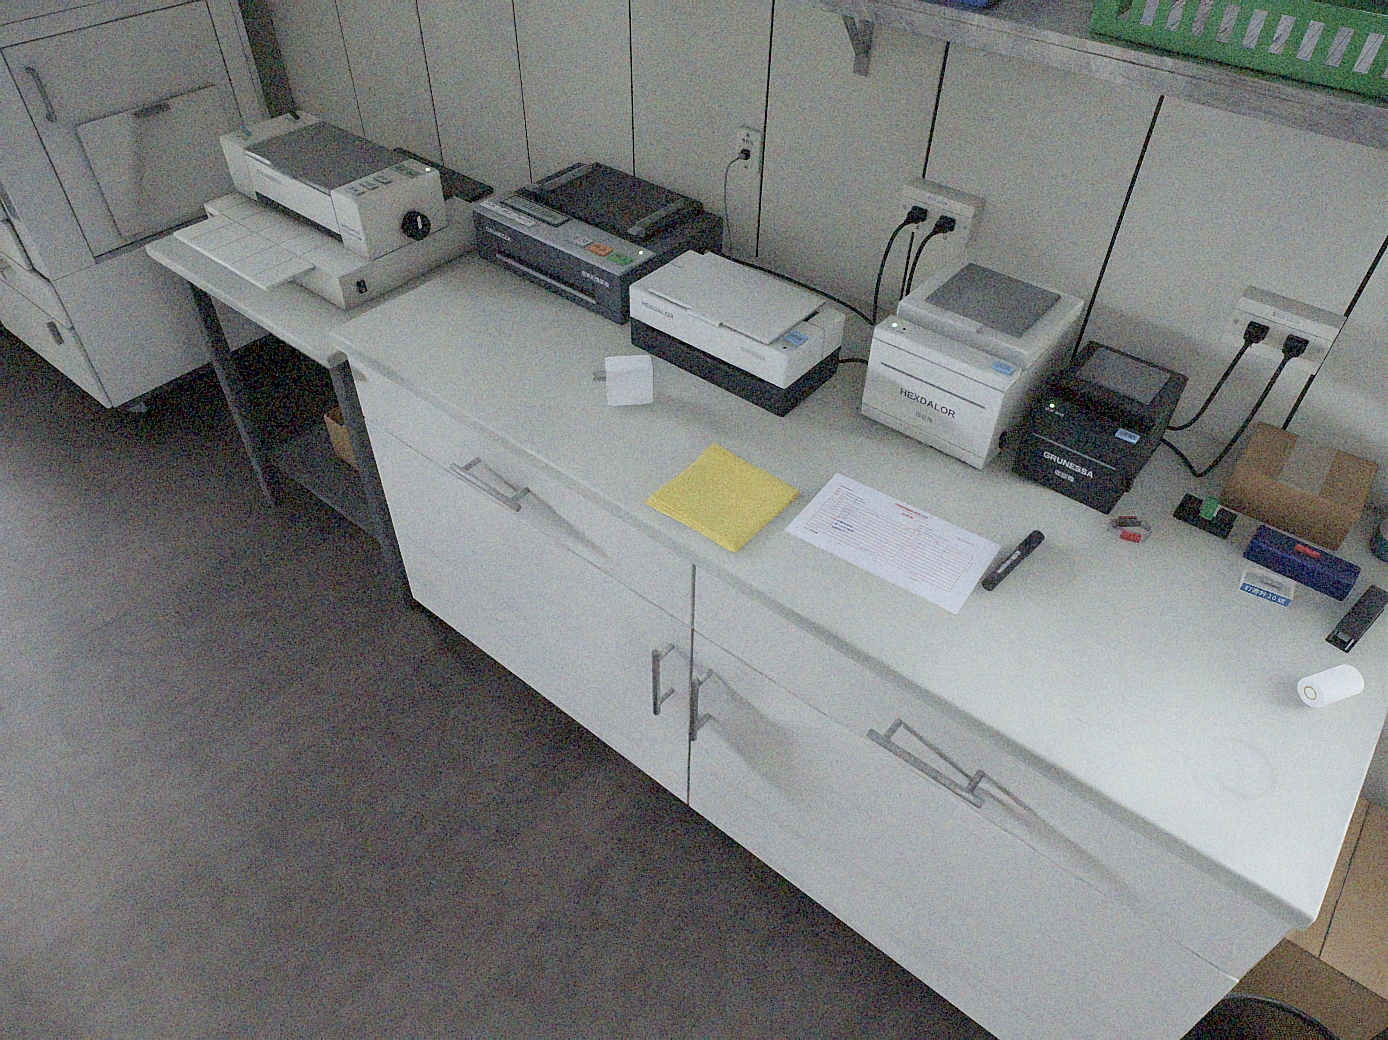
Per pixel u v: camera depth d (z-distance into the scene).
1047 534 1.264
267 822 1.770
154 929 1.626
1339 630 1.122
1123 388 1.284
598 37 1.768
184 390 2.718
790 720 1.343
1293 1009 1.285
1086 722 1.053
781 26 1.518
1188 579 1.210
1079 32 0.982
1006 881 1.215
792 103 1.579
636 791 1.827
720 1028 1.527
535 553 1.575
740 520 1.266
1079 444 1.251
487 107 2.067
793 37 1.514
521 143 2.058
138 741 1.890
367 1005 1.544
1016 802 1.120
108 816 1.774
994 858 1.206
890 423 1.406
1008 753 1.052
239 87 2.395
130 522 2.332
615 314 1.591
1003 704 1.068
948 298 1.367
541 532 1.525
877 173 1.546
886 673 1.115
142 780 1.828
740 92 1.632
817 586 1.192
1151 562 1.230
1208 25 0.909
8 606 2.135
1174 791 0.993
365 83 2.303
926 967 1.468
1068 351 1.497
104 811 1.781
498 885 1.690
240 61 2.369
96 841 1.738
